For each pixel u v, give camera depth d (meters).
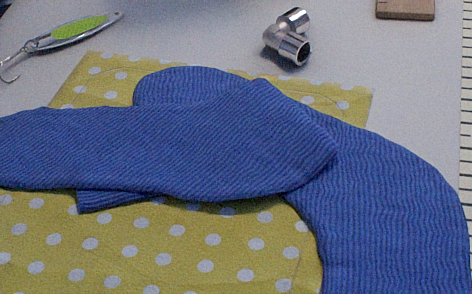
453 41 0.485
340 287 0.345
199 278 0.354
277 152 0.399
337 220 0.372
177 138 0.414
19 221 0.386
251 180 0.387
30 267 0.364
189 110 0.428
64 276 0.359
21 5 0.541
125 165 0.403
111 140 0.417
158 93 0.450
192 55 0.488
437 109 0.438
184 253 0.366
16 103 0.460
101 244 0.372
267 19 0.514
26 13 0.533
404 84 0.456
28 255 0.369
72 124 0.430
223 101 0.427
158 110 0.430
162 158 0.405
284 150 0.400
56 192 0.399
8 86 0.473
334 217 0.373
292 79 0.459
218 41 0.498
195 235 0.373
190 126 0.418
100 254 0.368
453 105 0.440
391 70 0.467
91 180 0.396
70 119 0.435
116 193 0.392
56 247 0.372
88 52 0.489
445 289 0.343
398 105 0.442
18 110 0.456
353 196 0.383
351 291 0.344
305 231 0.372
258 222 0.378
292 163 0.395
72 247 0.372
